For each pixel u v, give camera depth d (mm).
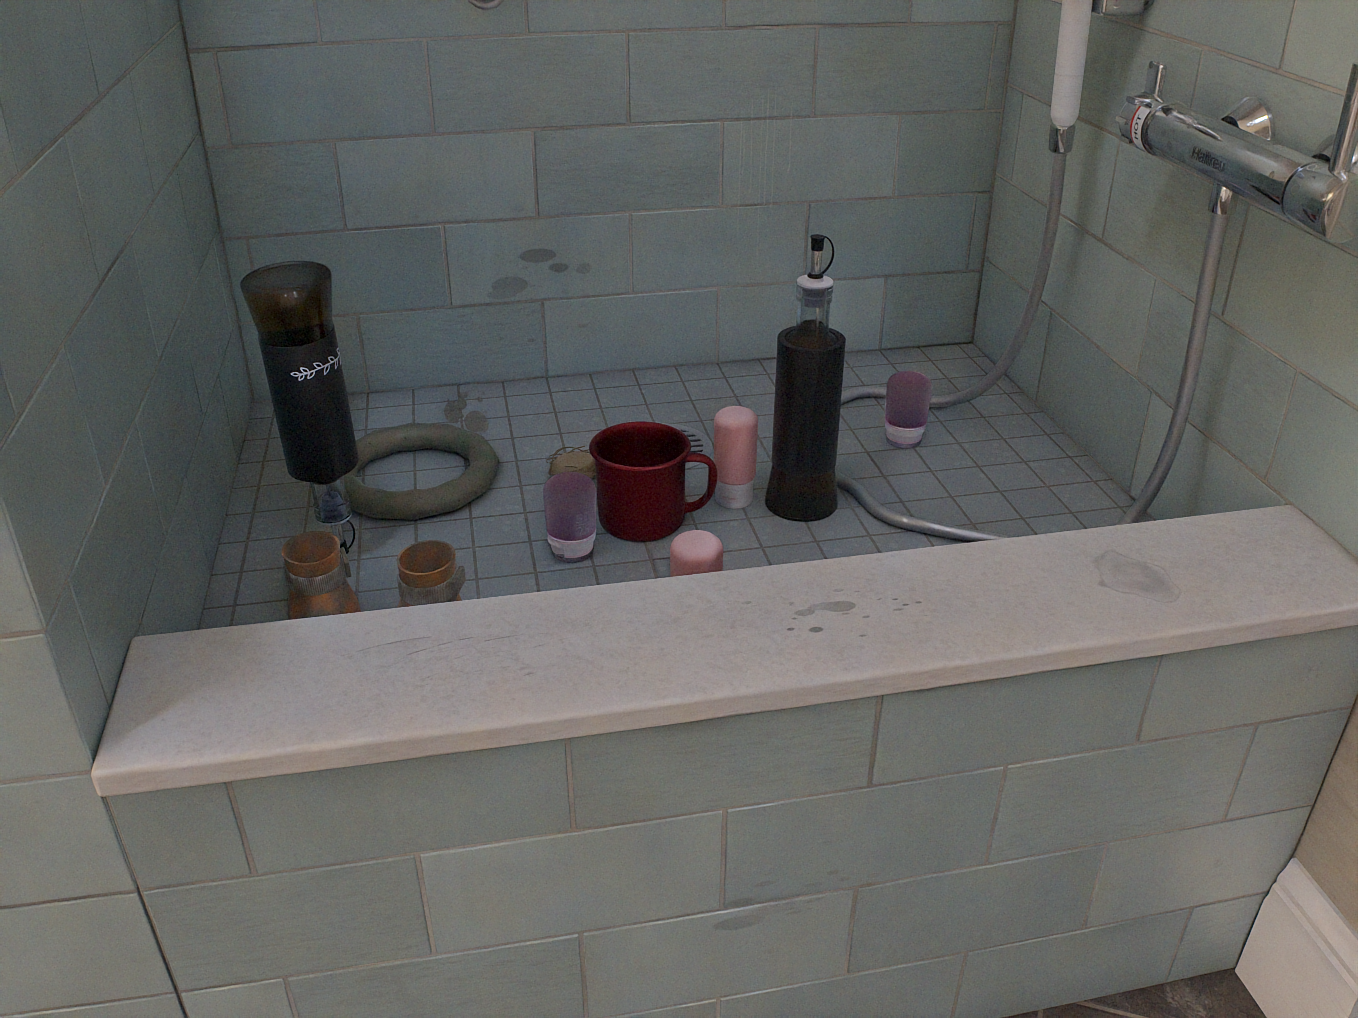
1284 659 810
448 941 783
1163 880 915
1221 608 777
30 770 645
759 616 769
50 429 639
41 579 604
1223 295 947
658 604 781
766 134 1249
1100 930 932
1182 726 824
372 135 1167
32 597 592
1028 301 1149
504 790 723
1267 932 956
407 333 1281
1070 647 744
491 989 817
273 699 696
